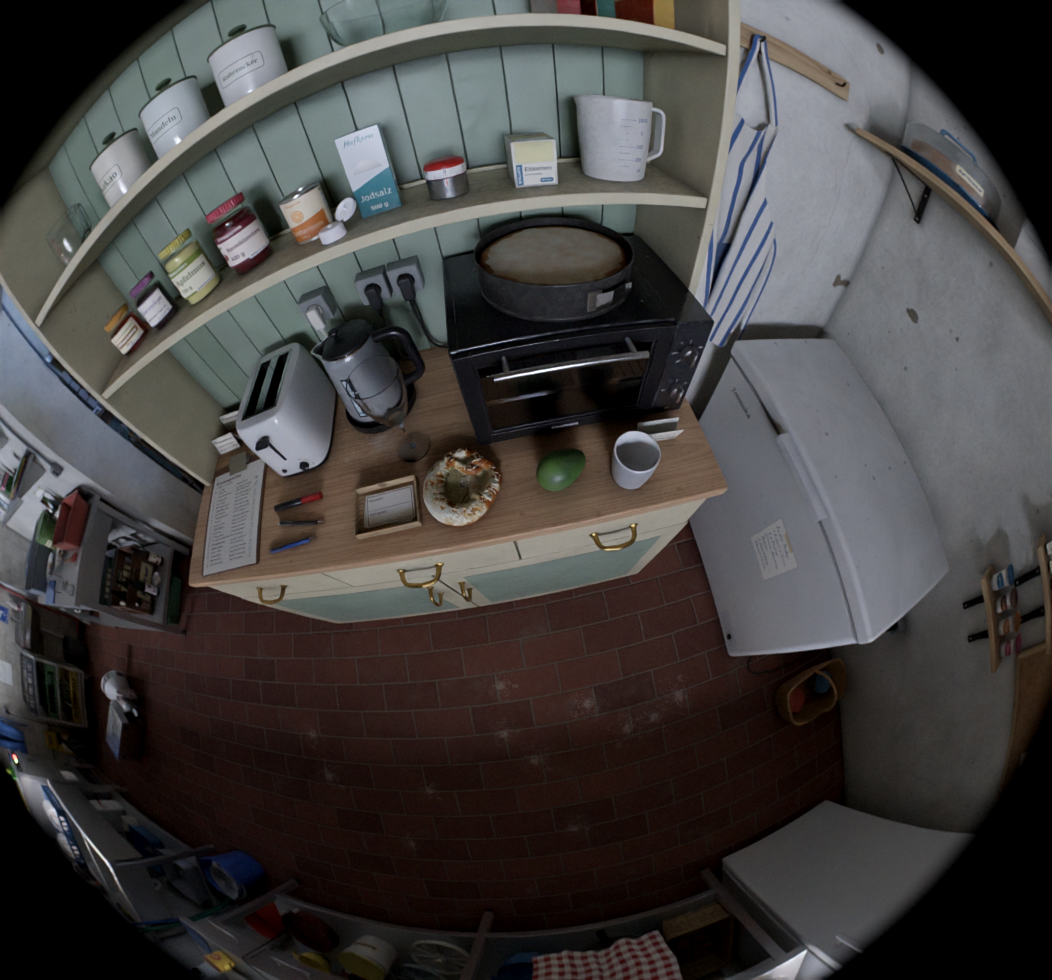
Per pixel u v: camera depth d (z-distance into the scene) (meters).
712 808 0.906
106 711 1.113
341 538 0.667
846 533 0.580
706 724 1.098
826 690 0.960
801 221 0.578
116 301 0.391
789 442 0.720
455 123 0.403
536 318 0.504
